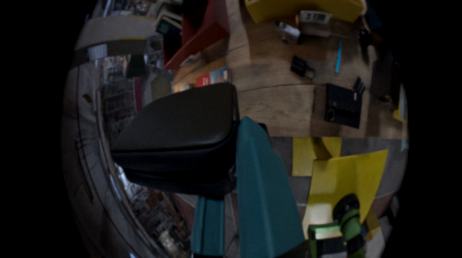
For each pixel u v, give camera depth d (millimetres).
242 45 348
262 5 198
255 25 298
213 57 423
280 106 345
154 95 2456
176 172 63
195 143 57
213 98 90
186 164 57
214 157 57
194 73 502
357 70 144
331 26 154
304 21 186
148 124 76
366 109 152
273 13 227
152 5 1768
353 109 131
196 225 71
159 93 2237
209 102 85
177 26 380
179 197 3329
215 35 341
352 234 129
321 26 162
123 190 3876
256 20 272
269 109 368
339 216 246
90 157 1201
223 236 74
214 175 73
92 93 1585
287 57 284
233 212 1856
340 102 150
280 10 206
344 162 255
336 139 736
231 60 387
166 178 75
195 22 401
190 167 59
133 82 4103
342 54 167
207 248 62
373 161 151
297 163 1033
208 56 434
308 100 287
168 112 83
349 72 170
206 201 89
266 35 293
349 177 244
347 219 189
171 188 79
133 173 76
